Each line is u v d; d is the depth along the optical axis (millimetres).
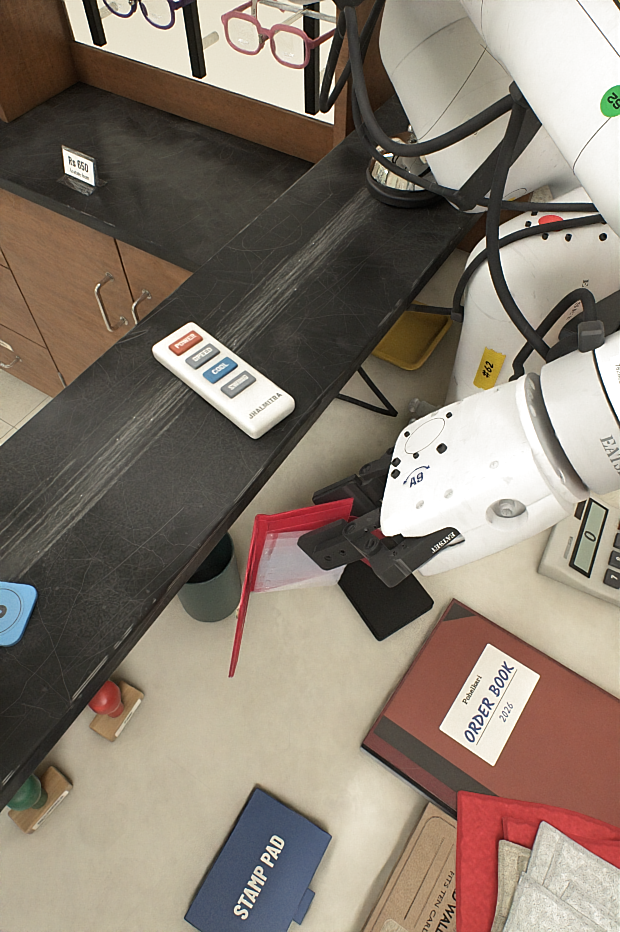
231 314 567
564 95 267
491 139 498
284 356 538
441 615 662
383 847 547
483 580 684
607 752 572
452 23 486
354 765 584
